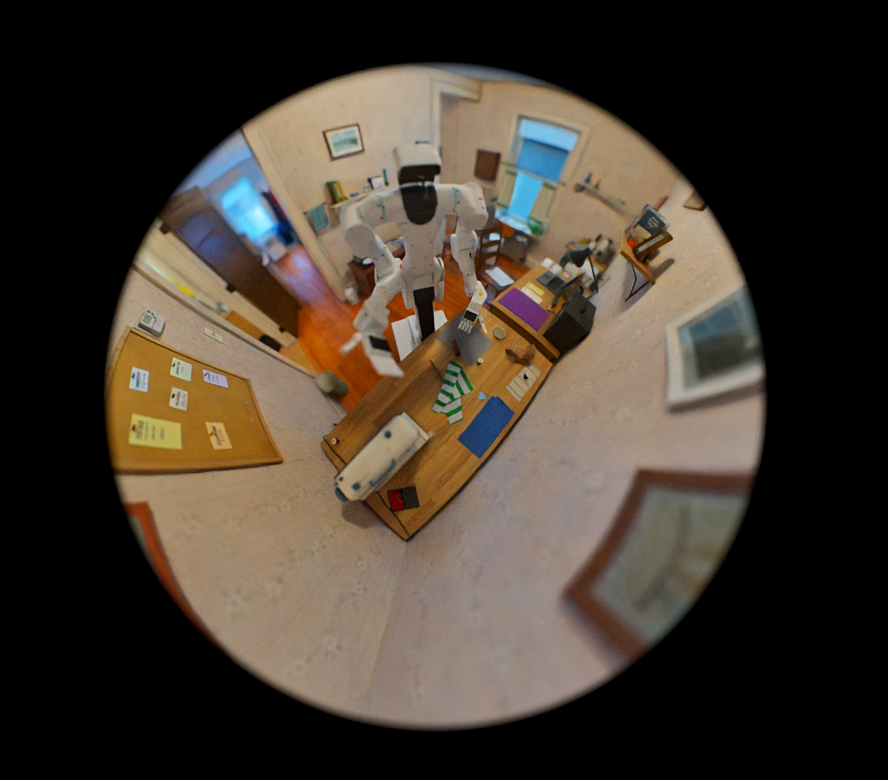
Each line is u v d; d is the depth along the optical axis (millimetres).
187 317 270
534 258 1945
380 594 312
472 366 855
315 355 1699
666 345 182
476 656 85
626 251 299
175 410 156
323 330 1793
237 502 218
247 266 905
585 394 424
